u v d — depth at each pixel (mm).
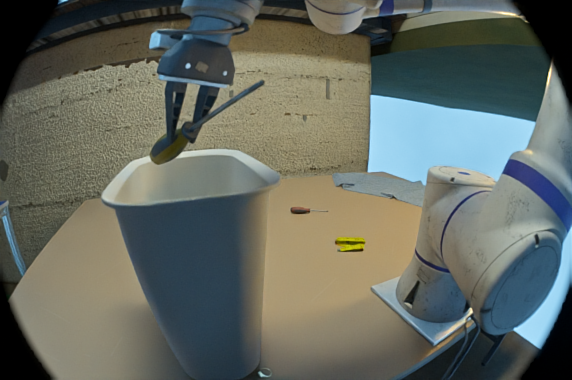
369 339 440
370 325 478
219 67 302
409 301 502
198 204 233
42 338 308
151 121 1537
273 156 1898
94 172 1473
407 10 327
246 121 1764
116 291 540
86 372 285
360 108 2038
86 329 391
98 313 450
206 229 244
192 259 249
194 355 297
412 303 499
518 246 205
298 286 620
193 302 266
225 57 301
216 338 296
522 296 213
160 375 337
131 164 395
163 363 365
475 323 403
